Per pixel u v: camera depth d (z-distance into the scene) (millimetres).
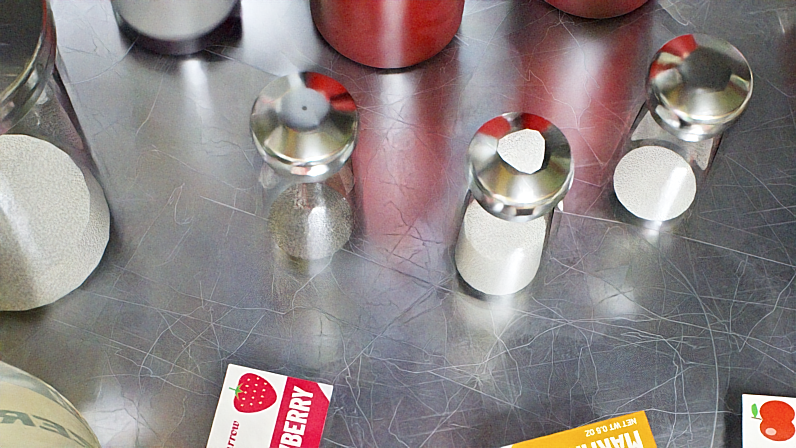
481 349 510
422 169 530
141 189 519
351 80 539
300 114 438
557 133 447
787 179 539
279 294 511
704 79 452
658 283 523
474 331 512
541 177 439
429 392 504
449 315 513
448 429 500
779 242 531
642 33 554
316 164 440
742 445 506
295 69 539
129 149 524
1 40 378
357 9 506
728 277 525
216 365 501
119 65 534
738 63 457
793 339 520
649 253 526
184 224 517
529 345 512
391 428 499
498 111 539
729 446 506
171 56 537
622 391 509
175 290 509
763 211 535
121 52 536
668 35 555
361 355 506
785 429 493
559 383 508
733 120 458
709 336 518
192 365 501
